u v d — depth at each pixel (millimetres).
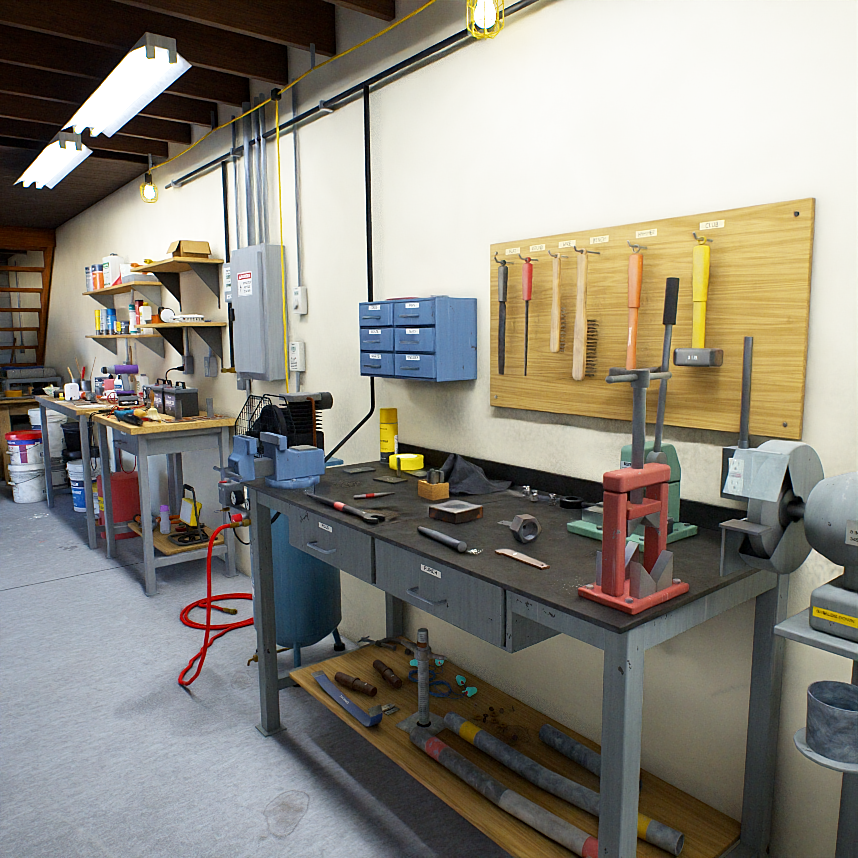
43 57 2823
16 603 3552
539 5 1936
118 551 4408
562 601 1232
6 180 4861
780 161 1470
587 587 1244
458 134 2245
